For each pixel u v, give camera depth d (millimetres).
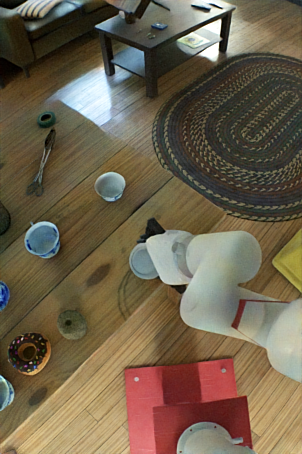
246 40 2523
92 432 1191
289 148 1874
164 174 878
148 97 2126
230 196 1712
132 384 1278
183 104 2071
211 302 396
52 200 849
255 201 1695
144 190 855
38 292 728
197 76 2239
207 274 420
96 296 722
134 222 810
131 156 912
